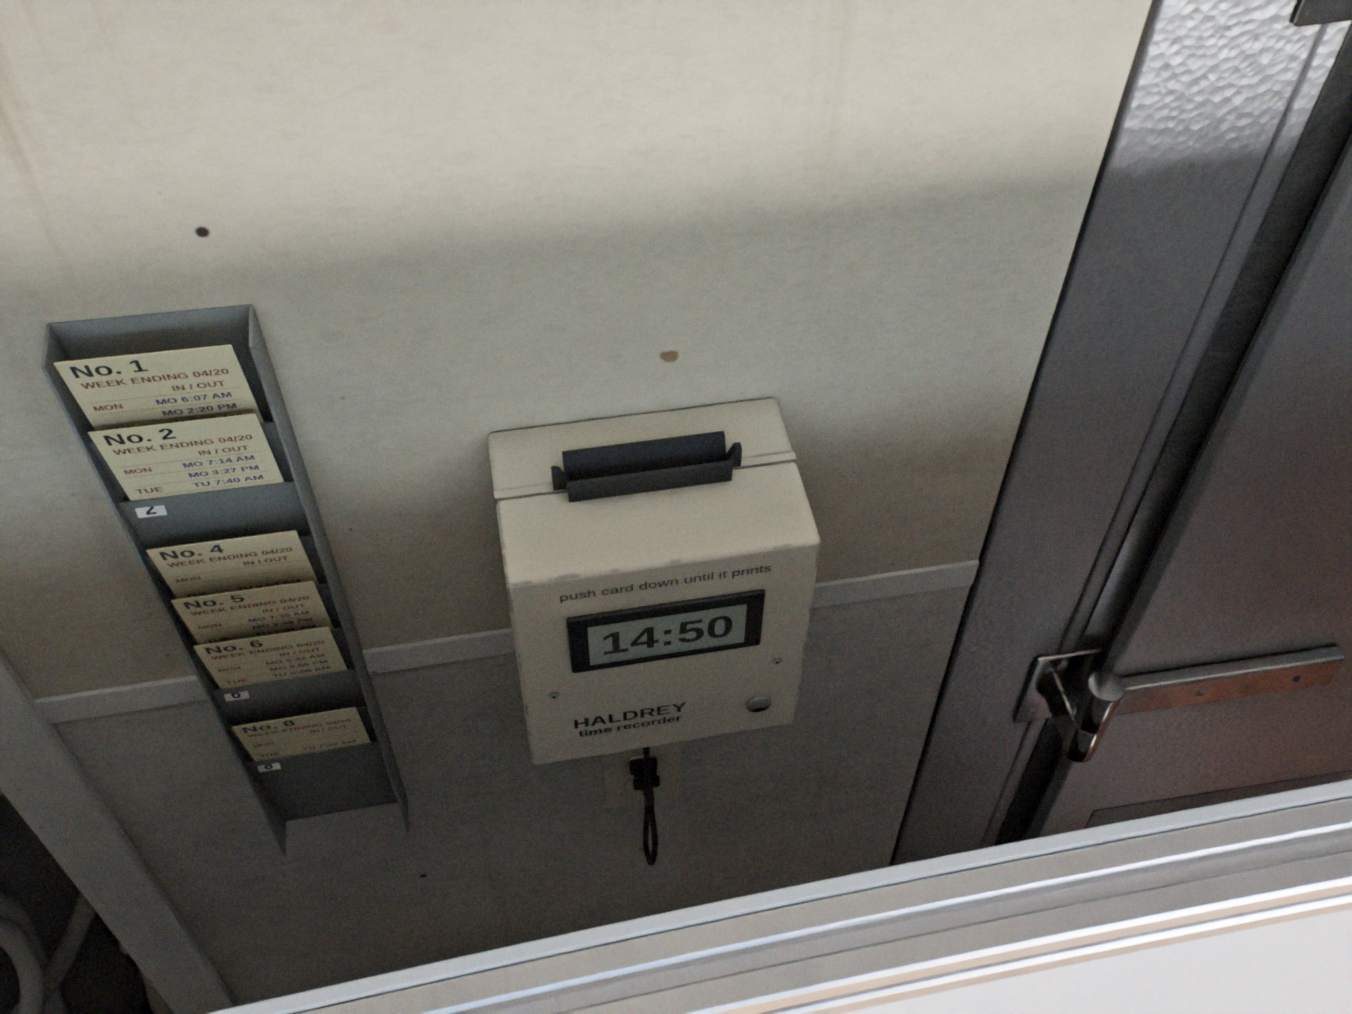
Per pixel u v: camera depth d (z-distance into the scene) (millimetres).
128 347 757
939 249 817
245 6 624
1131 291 878
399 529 919
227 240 717
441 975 452
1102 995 629
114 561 891
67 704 992
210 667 941
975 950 461
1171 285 881
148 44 630
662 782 1260
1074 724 1243
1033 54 724
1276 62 761
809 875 1498
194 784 1114
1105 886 484
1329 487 1042
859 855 1482
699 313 819
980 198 793
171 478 800
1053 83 741
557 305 792
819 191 765
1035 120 758
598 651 848
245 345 770
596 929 463
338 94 665
